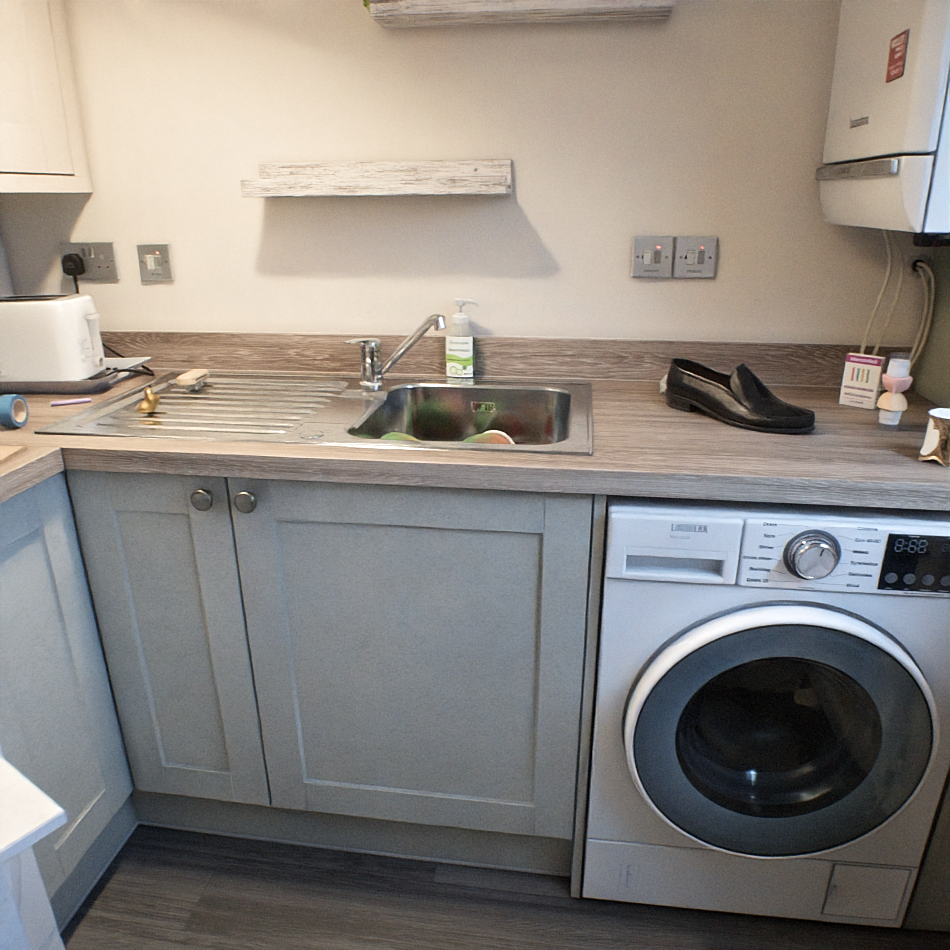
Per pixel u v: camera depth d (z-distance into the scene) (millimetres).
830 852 1259
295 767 1433
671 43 1434
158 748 1469
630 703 1233
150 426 1358
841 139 1313
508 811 1396
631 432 1290
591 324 1647
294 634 1330
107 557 1322
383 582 1265
